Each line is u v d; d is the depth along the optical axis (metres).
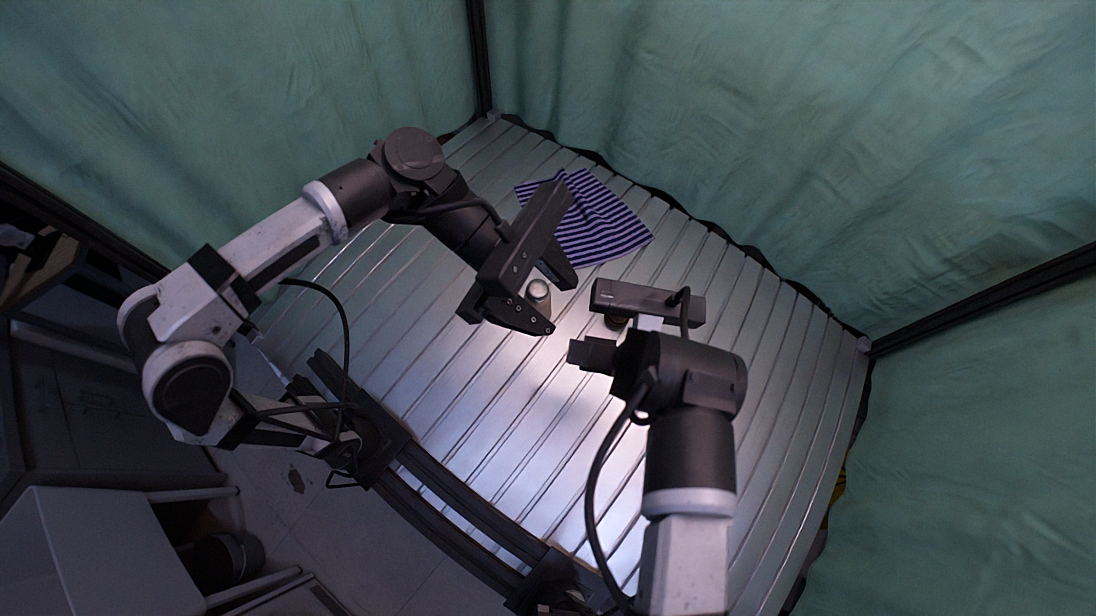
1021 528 0.200
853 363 0.641
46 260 0.677
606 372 0.372
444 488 0.518
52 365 0.734
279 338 0.652
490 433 0.590
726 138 0.588
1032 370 0.272
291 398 0.386
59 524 0.446
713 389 0.200
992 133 0.265
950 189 0.348
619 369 0.262
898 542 0.340
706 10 0.421
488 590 1.122
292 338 0.653
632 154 0.771
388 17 0.526
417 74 0.701
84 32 0.196
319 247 0.246
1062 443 0.199
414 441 0.572
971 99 0.253
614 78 0.660
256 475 1.256
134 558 0.553
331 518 1.210
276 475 1.266
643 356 0.243
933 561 0.279
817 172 0.517
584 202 0.764
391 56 0.603
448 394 0.617
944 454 0.340
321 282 0.710
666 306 0.347
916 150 0.344
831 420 0.584
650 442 0.200
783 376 0.629
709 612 0.124
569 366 0.642
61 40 0.184
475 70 0.793
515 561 0.496
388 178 0.275
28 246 0.629
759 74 0.451
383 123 0.704
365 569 1.128
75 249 0.697
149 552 0.604
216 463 1.256
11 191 0.192
